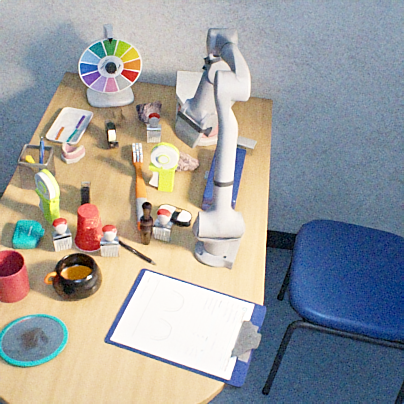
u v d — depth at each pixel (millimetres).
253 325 1396
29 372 1268
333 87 2012
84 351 1314
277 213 2451
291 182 2326
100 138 1837
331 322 1756
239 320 1402
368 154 2192
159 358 1315
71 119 1886
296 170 2282
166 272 1490
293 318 2336
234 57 1312
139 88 2044
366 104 2045
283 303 2383
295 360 2204
